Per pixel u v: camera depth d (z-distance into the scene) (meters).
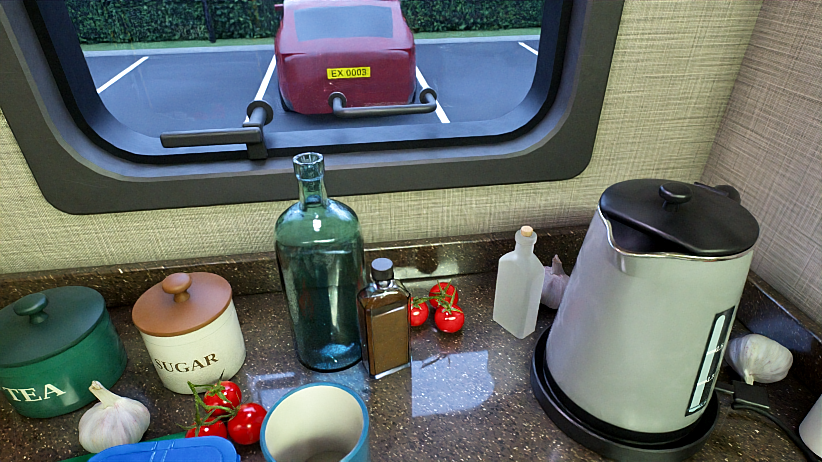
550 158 0.603
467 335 0.574
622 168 0.637
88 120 0.544
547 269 0.607
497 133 0.621
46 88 0.496
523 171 0.608
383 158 0.587
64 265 0.599
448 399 0.497
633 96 0.583
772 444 0.451
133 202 0.557
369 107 0.584
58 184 0.534
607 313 0.396
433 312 0.608
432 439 0.458
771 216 0.554
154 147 0.588
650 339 0.384
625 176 0.644
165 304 0.481
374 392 0.505
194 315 0.469
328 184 0.580
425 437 0.460
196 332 0.465
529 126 0.618
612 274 0.383
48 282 0.586
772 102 0.541
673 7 0.532
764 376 0.485
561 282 0.592
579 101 0.567
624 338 0.393
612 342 0.401
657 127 0.611
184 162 0.580
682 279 0.355
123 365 0.529
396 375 0.524
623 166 0.635
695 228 0.359
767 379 0.486
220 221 0.596
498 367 0.532
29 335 0.460
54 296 0.510
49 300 0.503
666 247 0.476
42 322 0.475
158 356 0.476
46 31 0.487
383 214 0.624
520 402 0.493
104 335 0.496
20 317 0.481
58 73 0.509
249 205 0.590
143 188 0.550
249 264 0.613
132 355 0.551
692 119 0.611
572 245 0.670
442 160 0.586
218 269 0.610
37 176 0.526
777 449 0.447
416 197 0.617
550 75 0.589
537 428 0.468
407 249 0.635
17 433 0.467
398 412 0.484
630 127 0.605
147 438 0.462
